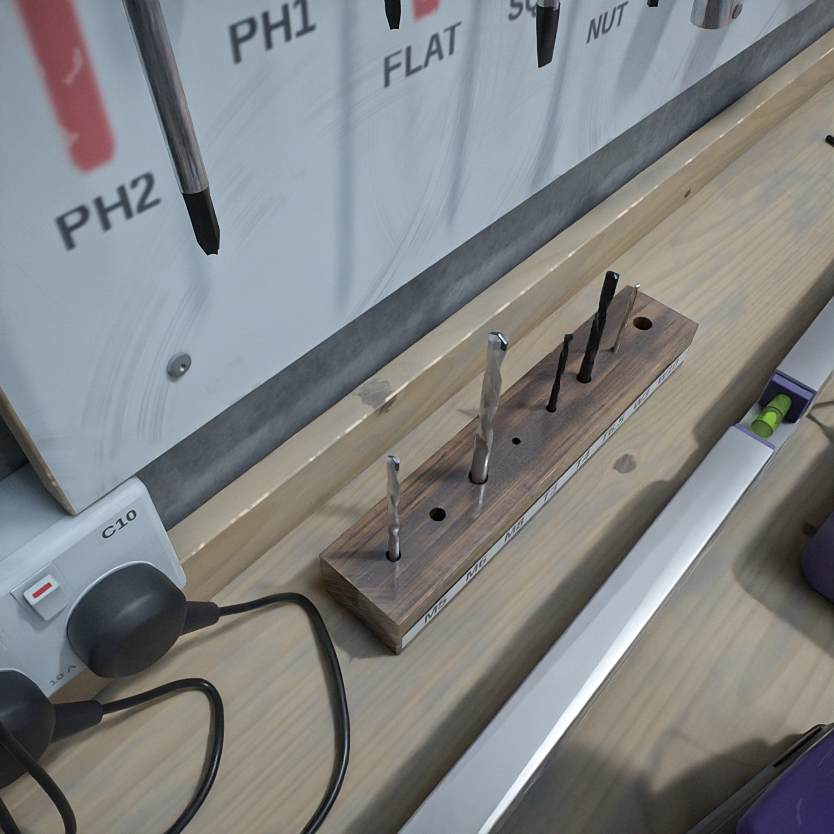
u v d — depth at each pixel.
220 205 0.225
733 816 0.264
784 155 0.637
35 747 0.258
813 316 0.513
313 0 0.208
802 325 0.508
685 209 0.584
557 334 0.495
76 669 0.292
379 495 0.415
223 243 0.234
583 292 0.521
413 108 0.266
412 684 0.351
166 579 0.284
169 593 0.278
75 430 0.230
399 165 0.278
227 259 0.239
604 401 0.413
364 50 0.233
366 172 0.266
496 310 0.442
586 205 0.512
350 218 0.273
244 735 0.335
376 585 0.342
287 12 0.204
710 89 0.566
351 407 0.394
